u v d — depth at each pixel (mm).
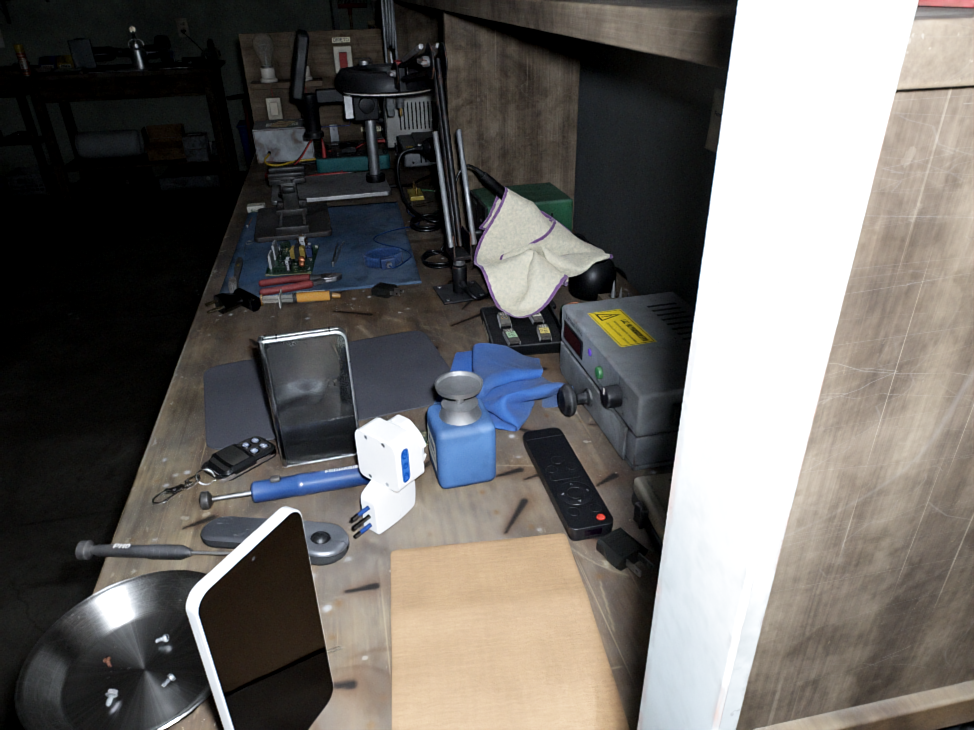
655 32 362
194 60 4926
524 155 1224
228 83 5136
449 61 1127
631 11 387
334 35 1951
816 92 101
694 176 959
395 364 859
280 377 636
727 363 135
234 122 5268
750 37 115
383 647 497
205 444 722
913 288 295
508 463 682
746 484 134
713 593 153
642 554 562
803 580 374
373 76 1231
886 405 324
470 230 994
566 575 547
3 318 3088
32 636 1562
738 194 124
